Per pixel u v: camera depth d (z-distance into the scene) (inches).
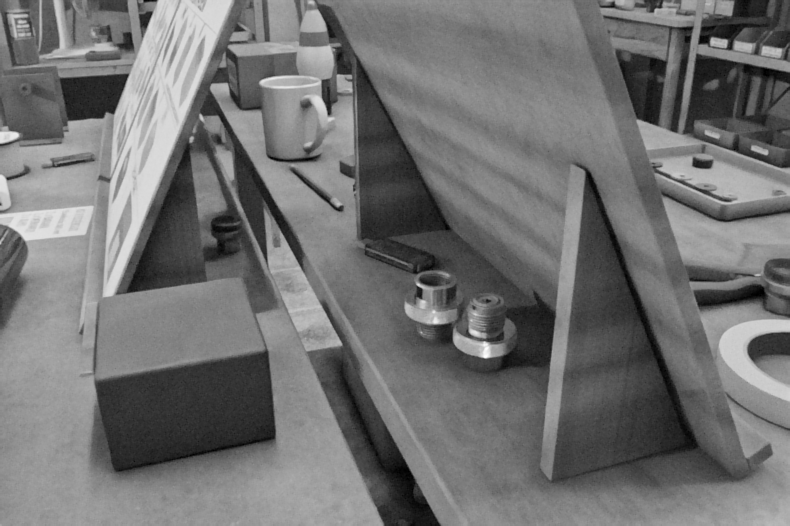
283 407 21.01
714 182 32.21
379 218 26.35
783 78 104.80
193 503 17.40
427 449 15.63
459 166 20.08
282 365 23.09
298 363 23.19
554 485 14.56
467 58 14.03
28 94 48.11
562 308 13.20
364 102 24.40
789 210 29.09
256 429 19.29
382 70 21.58
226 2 22.51
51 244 32.44
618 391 14.24
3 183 37.55
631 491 14.38
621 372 14.05
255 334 19.07
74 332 25.08
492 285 23.04
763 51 89.20
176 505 17.34
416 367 18.64
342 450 19.22
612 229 12.56
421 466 15.73
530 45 11.04
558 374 13.70
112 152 44.06
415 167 26.43
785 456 15.30
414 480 50.15
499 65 12.72
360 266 24.43
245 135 41.00
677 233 27.03
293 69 47.22
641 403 14.62
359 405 57.67
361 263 24.65
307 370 22.81
